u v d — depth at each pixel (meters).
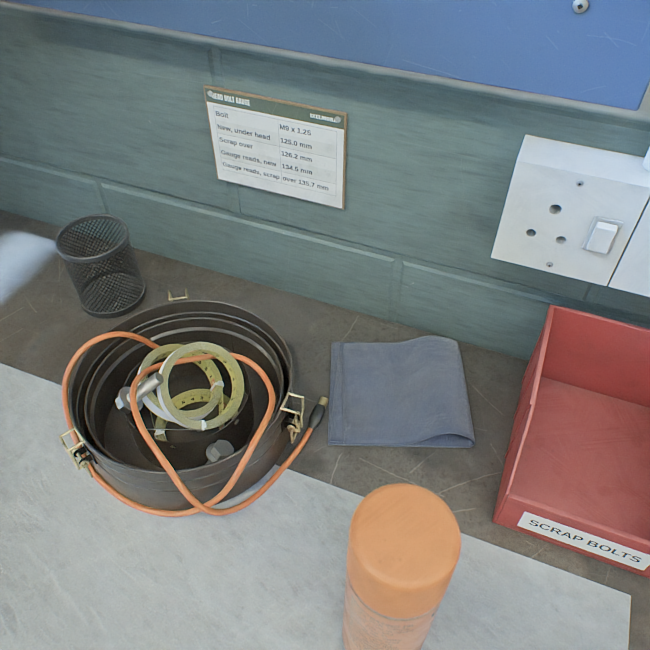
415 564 0.328
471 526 0.553
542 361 0.545
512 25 0.423
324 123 0.568
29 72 0.671
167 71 0.600
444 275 0.648
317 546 0.537
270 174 0.636
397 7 0.444
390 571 0.325
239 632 0.489
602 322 0.582
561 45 0.420
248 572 0.521
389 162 0.575
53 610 0.500
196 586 0.513
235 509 0.544
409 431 0.612
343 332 0.716
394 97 0.527
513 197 0.501
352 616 0.401
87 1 0.542
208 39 0.560
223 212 0.713
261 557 0.530
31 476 0.584
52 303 0.748
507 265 0.607
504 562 0.527
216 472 0.521
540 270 0.596
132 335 0.624
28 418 0.629
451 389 0.628
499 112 0.501
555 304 0.618
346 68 0.528
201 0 0.500
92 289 0.761
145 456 0.590
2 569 0.523
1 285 0.770
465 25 0.435
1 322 0.726
